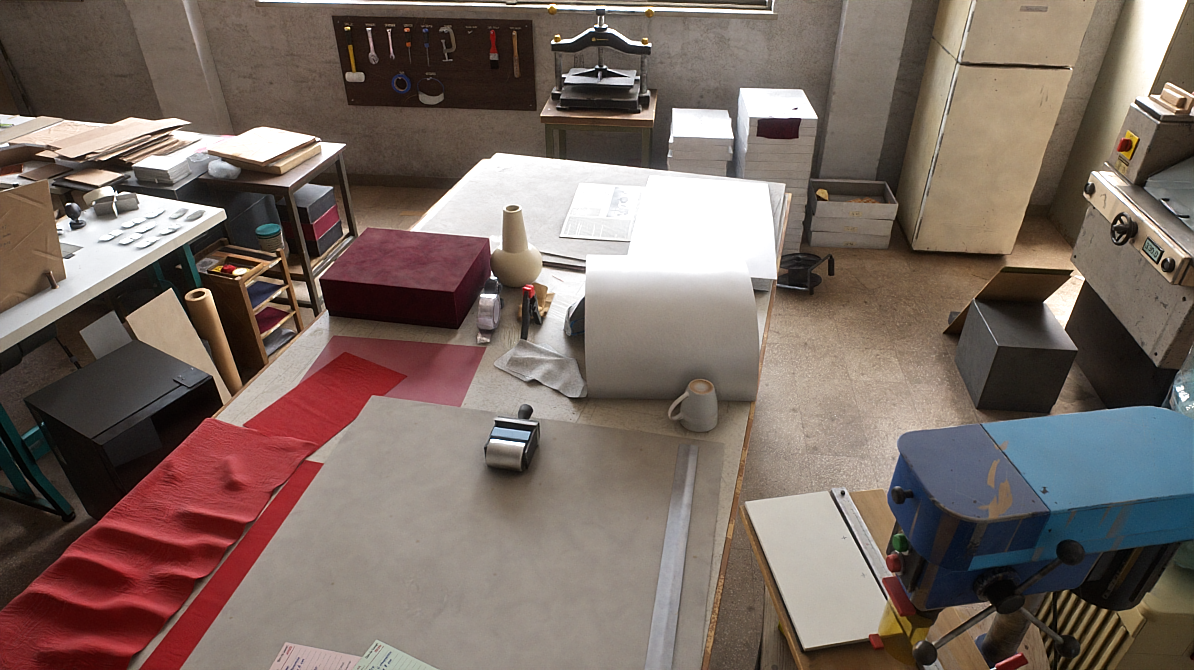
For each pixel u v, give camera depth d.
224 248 3.415
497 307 2.185
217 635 1.362
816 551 1.300
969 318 3.399
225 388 3.172
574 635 1.372
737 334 1.848
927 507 0.902
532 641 1.361
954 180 4.082
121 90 4.899
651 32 4.416
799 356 3.585
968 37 3.671
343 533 1.557
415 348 2.091
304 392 1.929
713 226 2.558
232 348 3.393
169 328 2.930
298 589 1.445
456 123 4.832
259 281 3.451
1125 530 0.919
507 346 2.103
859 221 4.355
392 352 2.075
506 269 2.285
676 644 1.359
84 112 5.009
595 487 1.671
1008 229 4.212
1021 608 0.972
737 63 4.472
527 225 2.673
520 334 2.150
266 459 1.734
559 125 4.221
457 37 4.498
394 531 1.563
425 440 1.787
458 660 1.329
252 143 3.498
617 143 4.815
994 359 3.122
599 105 4.209
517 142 4.869
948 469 0.928
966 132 3.931
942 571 0.962
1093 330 3.337
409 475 1.694
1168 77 3.776
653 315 1.869
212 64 4.719
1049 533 0.897
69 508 2.711
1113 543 0.936
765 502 1.392
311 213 3.607
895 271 4.244
